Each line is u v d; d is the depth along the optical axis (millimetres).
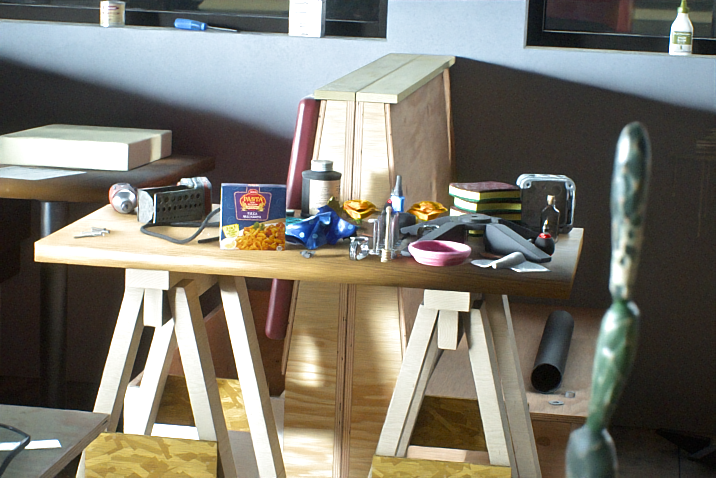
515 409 4101
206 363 3822
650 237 5413
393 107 4280
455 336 3668
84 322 5740
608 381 1341
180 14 5668
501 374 4093
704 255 5397
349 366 4343
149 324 3767
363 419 4359
